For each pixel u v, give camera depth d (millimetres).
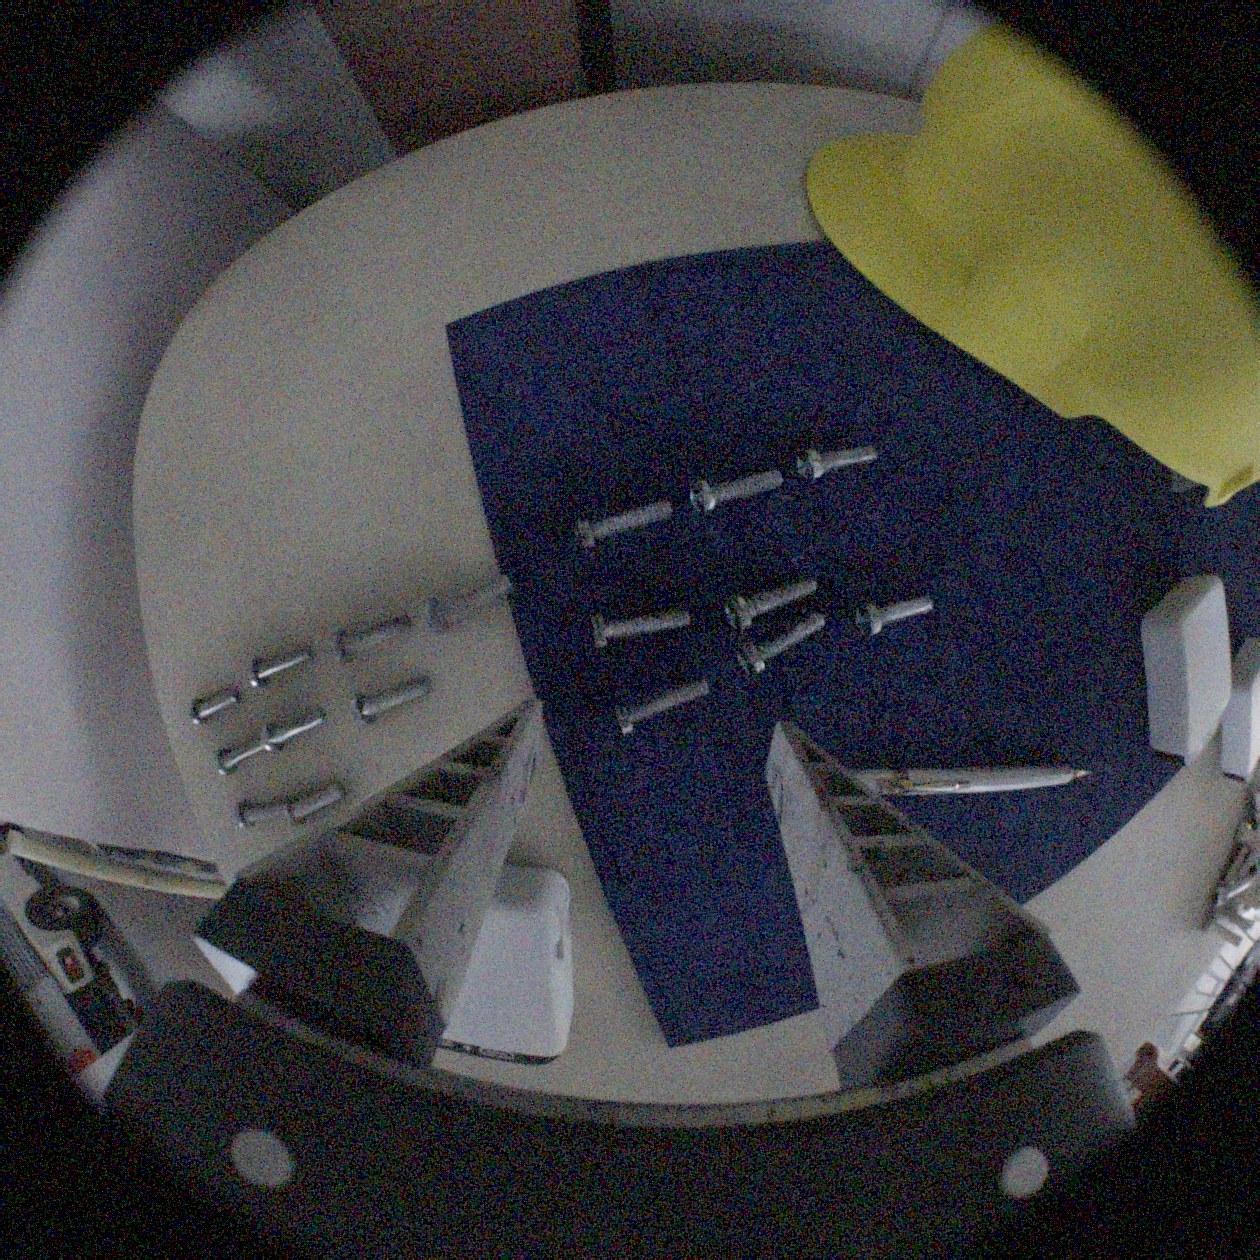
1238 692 112
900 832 72
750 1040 145
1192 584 117
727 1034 142
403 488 146
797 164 140
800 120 139
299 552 148
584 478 143
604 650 135
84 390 189
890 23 131
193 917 1014
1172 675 114
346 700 148
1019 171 62
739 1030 142
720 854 142
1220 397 52
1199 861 135
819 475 131
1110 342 78
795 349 141
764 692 142
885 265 127
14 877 706
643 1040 147
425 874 55
